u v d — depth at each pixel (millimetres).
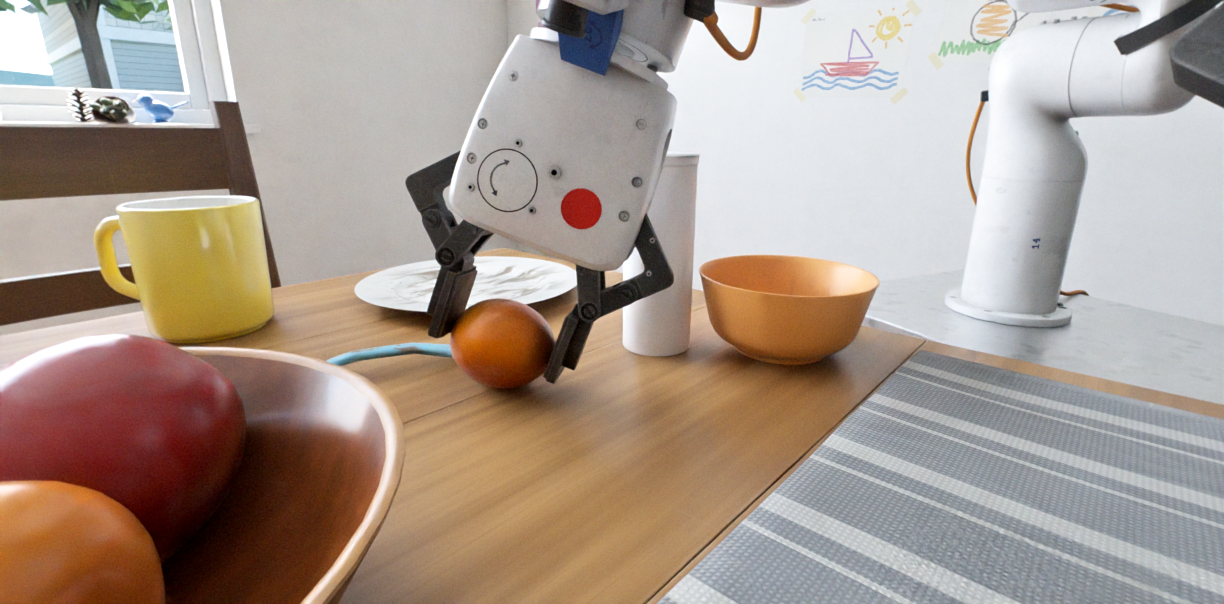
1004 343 572
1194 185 1159
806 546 210
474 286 546
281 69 1801
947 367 370
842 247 1654
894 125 1499
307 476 202
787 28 1630
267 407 223
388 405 189
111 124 1497
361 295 483
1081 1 530
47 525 111
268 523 193
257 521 195
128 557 124
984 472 258
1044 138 589
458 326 318
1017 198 610
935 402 323
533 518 229
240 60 1717
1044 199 598
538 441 286
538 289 531
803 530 219
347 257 2066
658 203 365
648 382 354
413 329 442
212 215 391
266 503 202
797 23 1609
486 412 314
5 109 1433
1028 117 594
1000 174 620
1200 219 1163
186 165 699
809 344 358
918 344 422
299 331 435
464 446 280
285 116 1834
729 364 382
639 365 379
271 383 226
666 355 394
